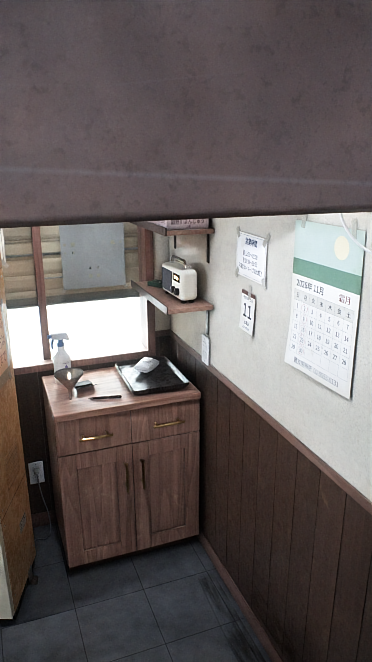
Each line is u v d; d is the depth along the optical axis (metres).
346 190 0.082
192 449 2.357
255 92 0.072
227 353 2.011
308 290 1.440
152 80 0.067
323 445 1.464
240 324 1.854
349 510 1.381
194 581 2.324
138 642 2.019
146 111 0.067
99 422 2.151
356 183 0.082
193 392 2.272
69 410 2.109
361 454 1.308
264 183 0.076
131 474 2.278
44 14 0.060
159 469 2.333
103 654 1.967
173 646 2.002
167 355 2.671
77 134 0.065
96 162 0.067
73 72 0.063
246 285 1.797
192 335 2.348
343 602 1.452
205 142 0.071
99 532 2.313
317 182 0.080
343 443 1.374
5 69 0.060
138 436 2.237
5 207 0.065
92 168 0.067
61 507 2.249
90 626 2.091
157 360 2.485
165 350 2.659
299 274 1.472
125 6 0.063
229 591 2.267
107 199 0.069
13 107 0.062
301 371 1.529
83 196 0.068
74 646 2.000
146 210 0.071
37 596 2.238
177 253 2.410
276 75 0.072
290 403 1.609
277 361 1.655
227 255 1.911
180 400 2.249
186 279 2.062
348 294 1.279
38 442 2.550
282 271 1.565
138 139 0.068
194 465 2.387
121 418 2.183
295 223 1.470
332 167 0.080
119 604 2.199
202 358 2.234
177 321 2.519
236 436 2.020
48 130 0.064
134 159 0.069
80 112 0.065
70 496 2.200
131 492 2.305
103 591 2.268
